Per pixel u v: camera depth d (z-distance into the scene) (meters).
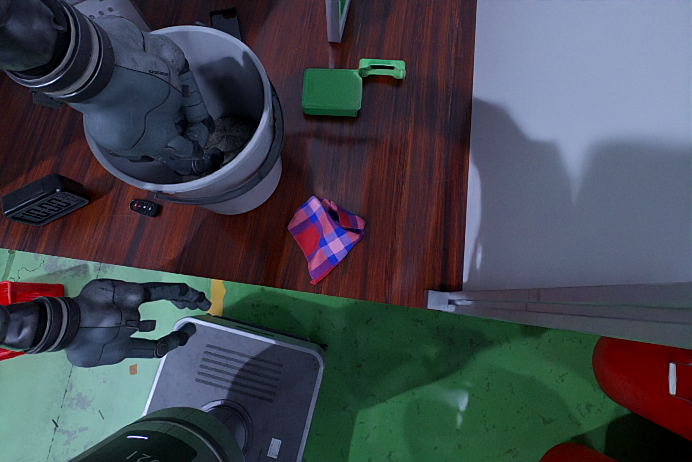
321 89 0.688
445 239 0.647
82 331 0.463
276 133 0.517
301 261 0.635
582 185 0.328
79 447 1.173
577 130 0.347
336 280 0.627
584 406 1.216
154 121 0.343
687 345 0.174
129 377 1.230
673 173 0.233
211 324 1.007
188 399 0.956
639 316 0.214
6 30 0.212
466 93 0.725
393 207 0.662
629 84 0.284
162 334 1.267
